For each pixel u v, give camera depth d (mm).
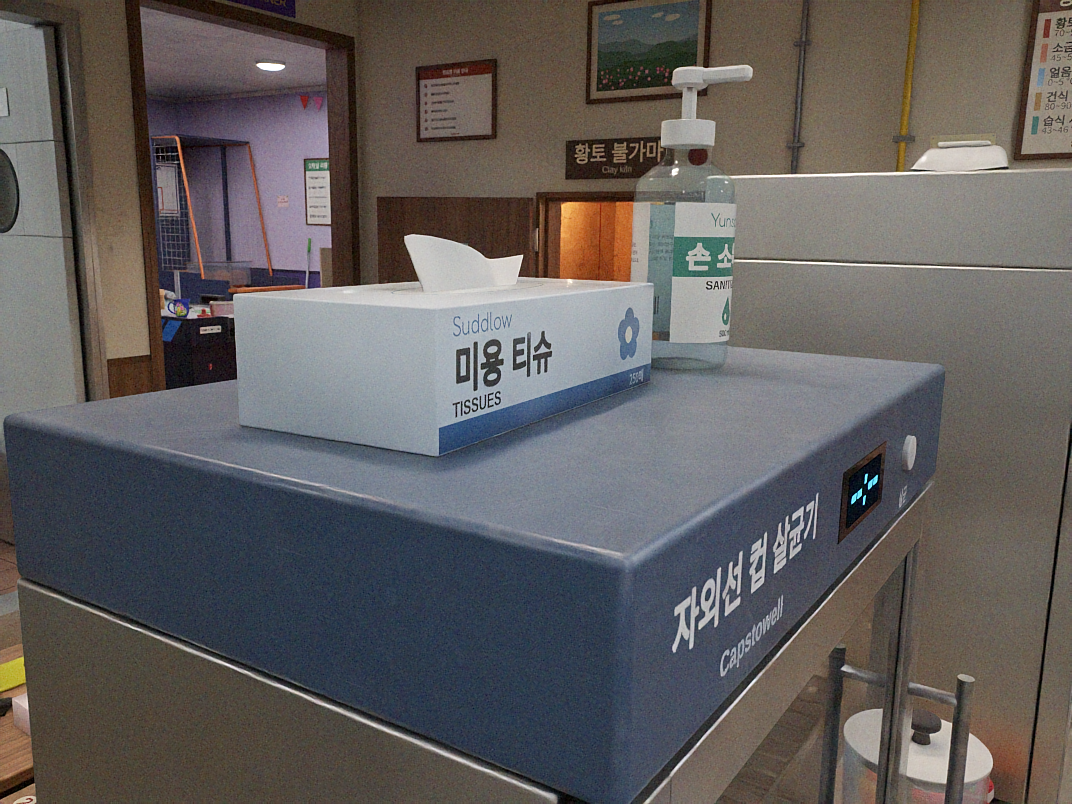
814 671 459
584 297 483
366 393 393
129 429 423
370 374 390
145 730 423
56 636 455
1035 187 943
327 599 341
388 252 4226
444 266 477
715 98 3524
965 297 994
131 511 403
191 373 6035
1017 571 1007
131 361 3638
